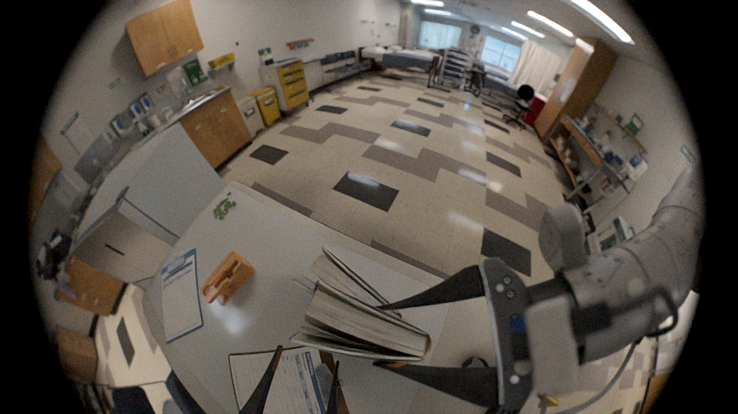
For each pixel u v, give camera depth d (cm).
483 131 248.3
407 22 419.3
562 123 203.8
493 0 152.6
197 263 46.0
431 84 397.9
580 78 119.6
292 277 46.1
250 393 27.2
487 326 38.1
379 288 45.1
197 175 79.8
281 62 190.2
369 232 138.0
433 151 201.5
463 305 42.0
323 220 143.6
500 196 163.6
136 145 85.0
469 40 534.5
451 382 9.7
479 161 196.3
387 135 218.5
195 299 38.9
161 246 49.6
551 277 111.2
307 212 147.9
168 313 34.4
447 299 13.4
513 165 199.0
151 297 36.0
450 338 37.3
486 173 183.7
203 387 25.1
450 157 196.5
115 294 69.5
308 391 29.7
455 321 39.7
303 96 254.9
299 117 255.1
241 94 194.5
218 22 96.0
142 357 56.8
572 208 6.3
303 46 232.8
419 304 15.3
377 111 263.7
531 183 180.5
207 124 138.6
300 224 55.8
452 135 228.7
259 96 194.3
